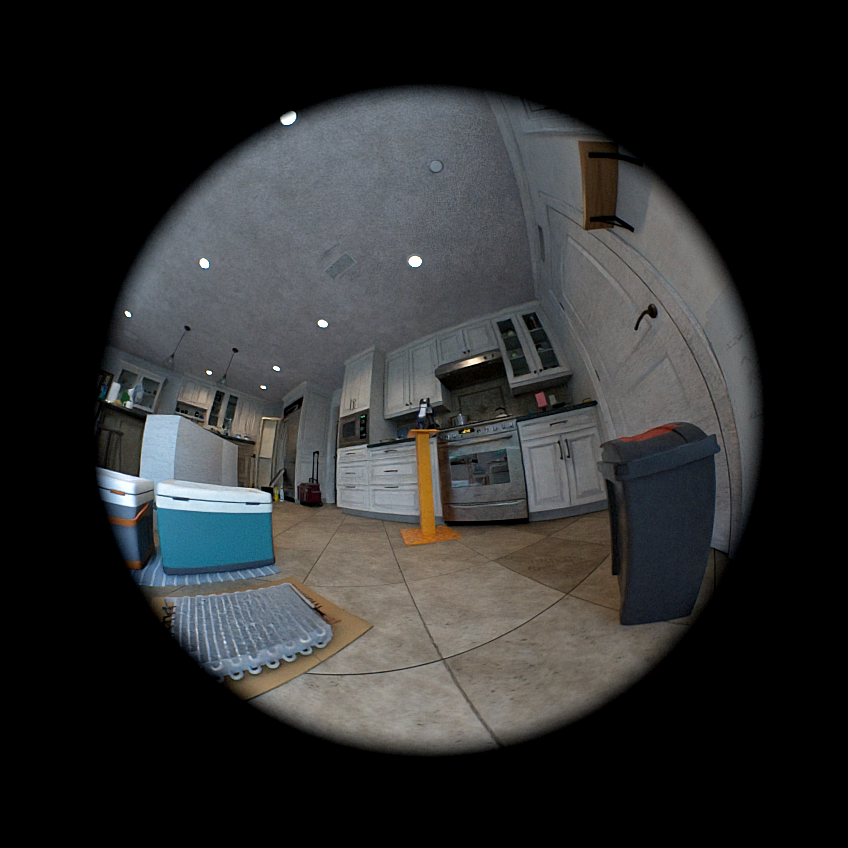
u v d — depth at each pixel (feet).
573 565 1.703
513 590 1.593
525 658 0.606
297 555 2.553
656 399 1.623
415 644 0.929
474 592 1.716
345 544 3.570
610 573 1.183
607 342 2.690
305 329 6.925
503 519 4.384
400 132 1.135
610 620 0.594
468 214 3.321
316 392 11.846
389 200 2.855
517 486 4.423
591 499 3.494
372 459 7.054
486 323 7.228
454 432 5.669
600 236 1.396
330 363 9.683
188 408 7.088
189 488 1.162
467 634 1.016
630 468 0.800
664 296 0.888
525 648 0.705
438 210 3.233
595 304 2.605
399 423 9.454
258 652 0.371
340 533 4.409
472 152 1.620
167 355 4.524
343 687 0.401
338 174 1.889
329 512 7.440
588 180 0.636
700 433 0.476
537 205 2.447
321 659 0.593
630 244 0.993
